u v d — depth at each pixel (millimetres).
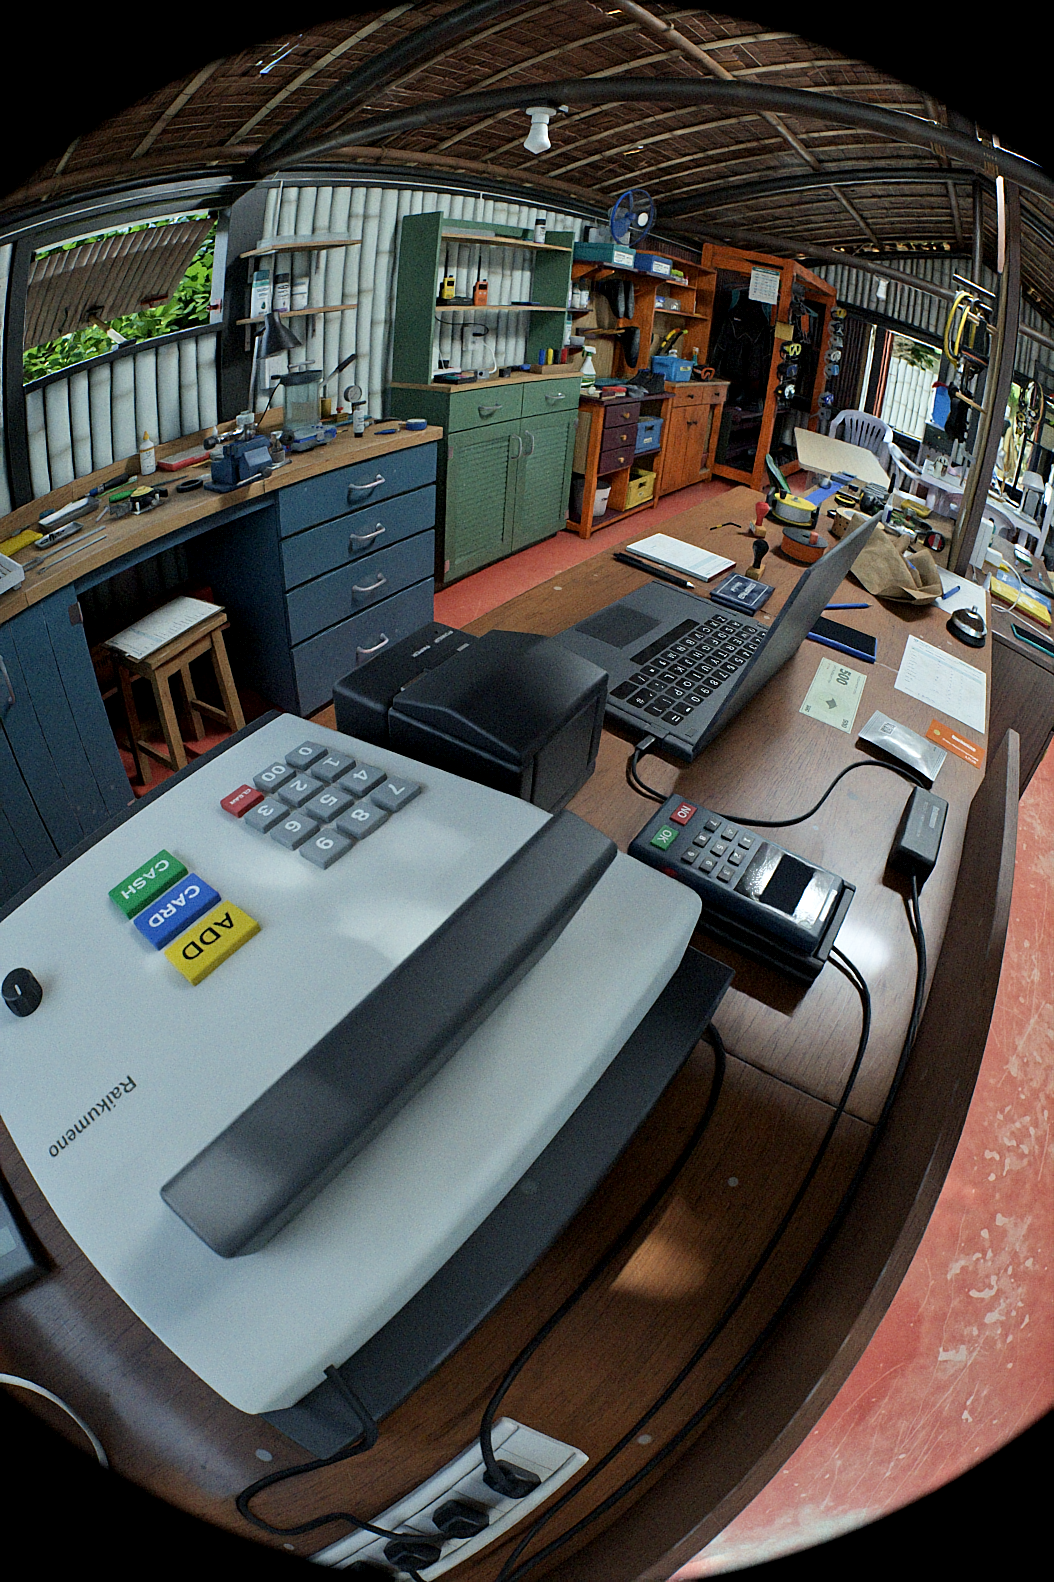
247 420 1361
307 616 1930
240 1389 138
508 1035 274
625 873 345
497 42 870
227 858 354
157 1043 254
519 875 238
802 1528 456
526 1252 252
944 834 629
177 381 1653
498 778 513
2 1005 261
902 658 905
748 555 1118
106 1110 221
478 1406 249
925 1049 409
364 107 1182
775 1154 387
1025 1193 1081
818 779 676
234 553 1863
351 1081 177
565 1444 224
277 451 1613
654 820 553
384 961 295
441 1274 239
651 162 2244
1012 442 6218
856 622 973
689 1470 189
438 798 384
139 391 1554
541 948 254
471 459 2615
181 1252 180
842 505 1950
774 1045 452
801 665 847
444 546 2759
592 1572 113
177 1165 208
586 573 986
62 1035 251
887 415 6563
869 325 4543
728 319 3978
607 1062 318
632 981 299
